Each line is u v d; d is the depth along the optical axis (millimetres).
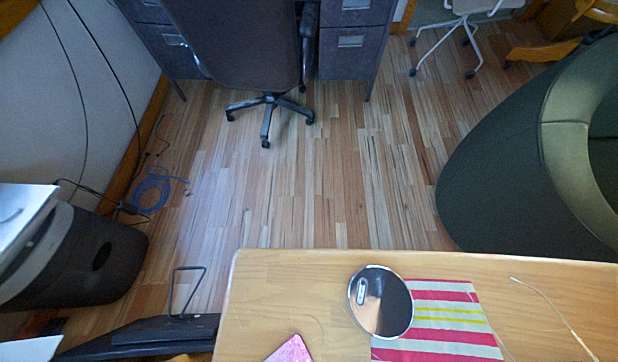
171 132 1744
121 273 1163
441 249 1294
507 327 498
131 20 1409
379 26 1378
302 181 1519
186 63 1605
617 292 531
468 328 495
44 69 1171
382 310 491
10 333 1089
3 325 1068
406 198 1442
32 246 857
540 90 872
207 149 1663
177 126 1771
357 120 1759
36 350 571
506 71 1933
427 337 487
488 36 2143
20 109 1086
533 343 488
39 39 1169
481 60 1807
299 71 1232
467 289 527
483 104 1786
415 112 1777
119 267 1149
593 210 760
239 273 552
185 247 1336
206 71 1267
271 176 1544
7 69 1065
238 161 1608
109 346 874
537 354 481
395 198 1444
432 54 2081
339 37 1425
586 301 522
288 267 555
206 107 1860
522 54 1831
